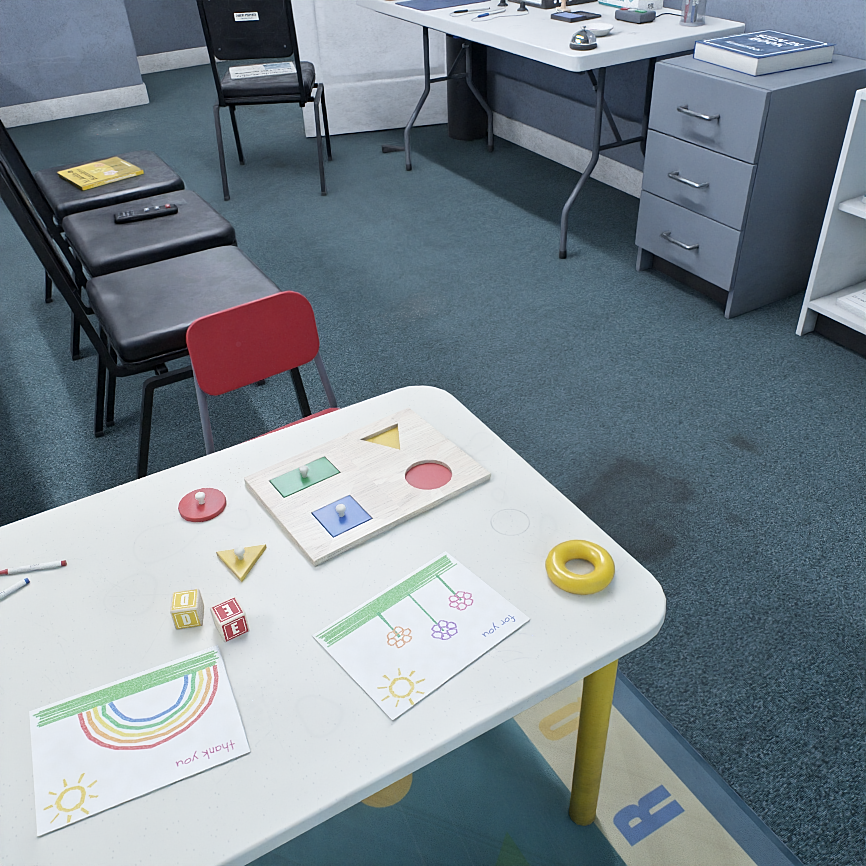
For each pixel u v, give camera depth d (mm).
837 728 1482
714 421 2232
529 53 2661
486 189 3677
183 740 910
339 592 1079
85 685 976
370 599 1064
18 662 1007
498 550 1130
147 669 992
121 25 4775
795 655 1611
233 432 2273
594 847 1322
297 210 3561
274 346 1698
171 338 1808
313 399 2389
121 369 1801
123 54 4854
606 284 2899
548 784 1410
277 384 2460
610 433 2206
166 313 1861
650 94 2898
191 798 858
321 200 3644
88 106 4886
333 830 1360
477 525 1172
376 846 1336
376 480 1241
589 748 1224
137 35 5537
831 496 1975
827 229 2367
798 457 2097
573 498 2003
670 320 2680
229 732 916
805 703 1525
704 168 2529
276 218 3497
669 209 2713
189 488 1261
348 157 4097
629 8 2868
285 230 3390
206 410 1669
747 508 1952
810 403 2282
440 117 4445
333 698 949
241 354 1661
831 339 2549
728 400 2308
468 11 3105
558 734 1486
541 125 3959
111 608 1072
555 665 974
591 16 2941
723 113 2401
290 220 3474
